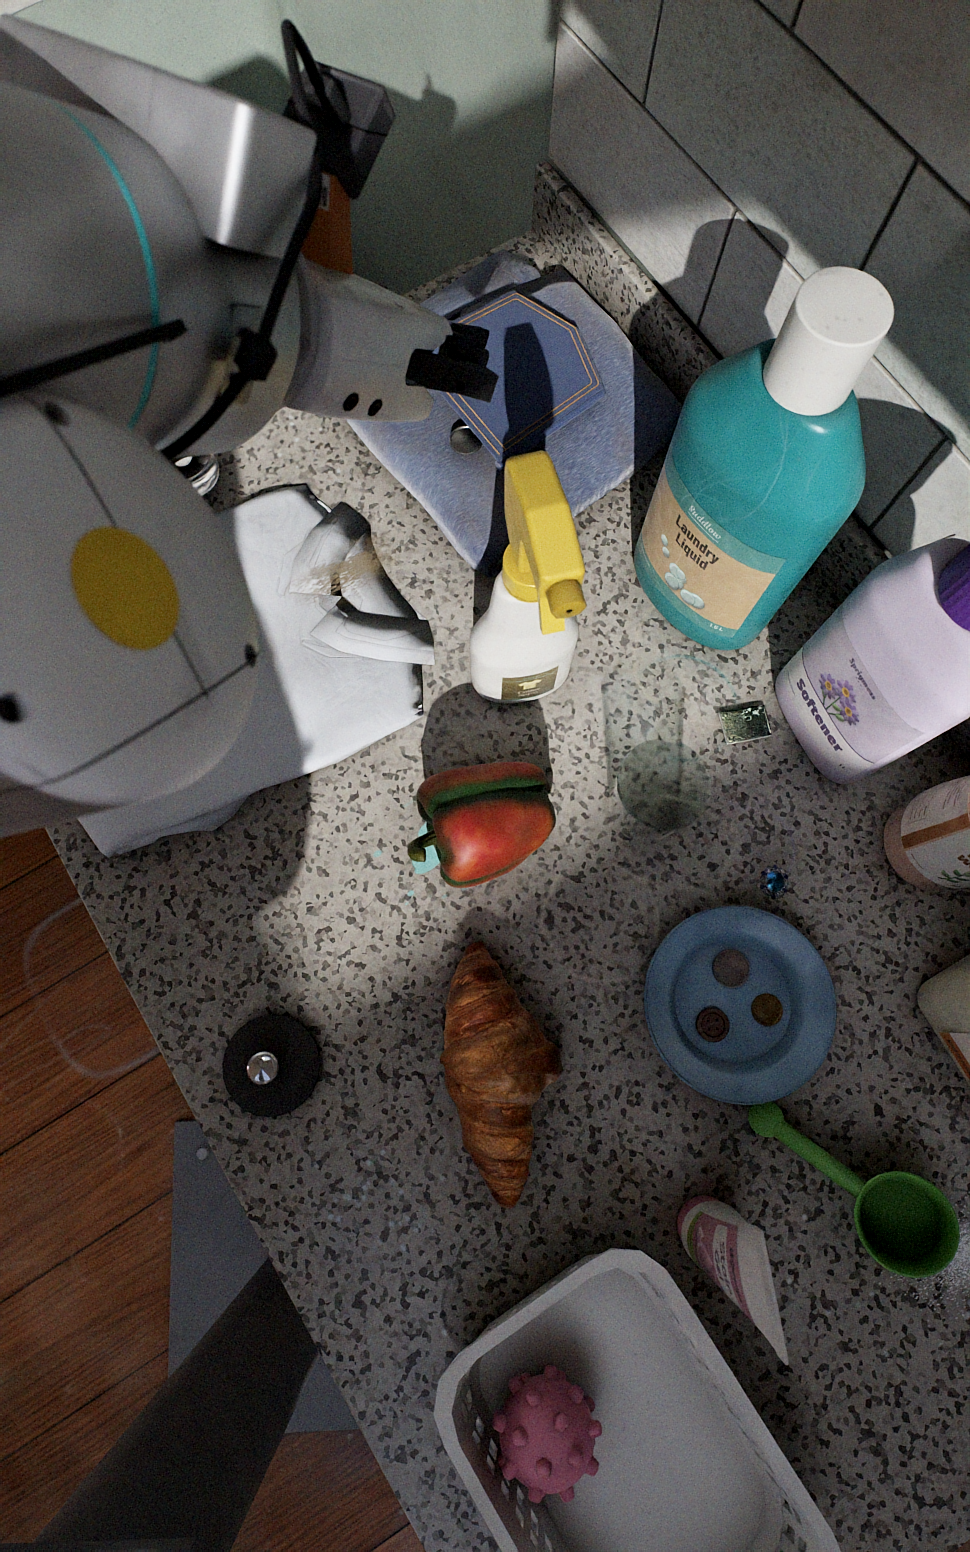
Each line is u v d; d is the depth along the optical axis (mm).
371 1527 1231
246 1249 1315
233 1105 536
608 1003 551
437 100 772
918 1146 528
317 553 627
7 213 183
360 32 826
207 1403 738
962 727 578
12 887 1473
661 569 574
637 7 495
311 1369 976
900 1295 507
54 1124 1375
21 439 181
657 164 554
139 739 194
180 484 220
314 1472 1249
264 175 236
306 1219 519
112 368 220
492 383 381
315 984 555
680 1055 526
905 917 565
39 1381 1280
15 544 174
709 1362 448
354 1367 499
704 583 541
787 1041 536
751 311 554
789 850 576
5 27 236
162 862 576
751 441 428
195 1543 463
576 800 586
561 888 571
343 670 599
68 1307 1306
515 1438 439
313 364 318
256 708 588
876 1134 530
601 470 625
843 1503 480
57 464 187
